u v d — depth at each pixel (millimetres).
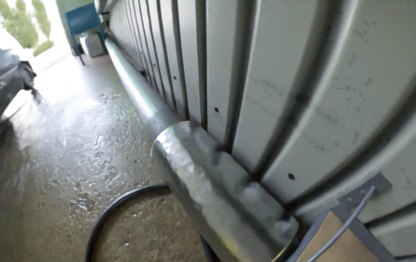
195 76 359
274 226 188
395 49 51
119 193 509
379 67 73
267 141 260
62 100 1034
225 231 197
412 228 55
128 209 469
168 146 302
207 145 302
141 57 751
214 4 190
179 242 407
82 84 1223
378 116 91
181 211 480
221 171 256
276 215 205
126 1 535
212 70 292
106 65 1550
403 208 77
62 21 1808
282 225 190
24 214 327
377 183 104
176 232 430
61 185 492
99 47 1964
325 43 115
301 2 100
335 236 111
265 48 171
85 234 372
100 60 1770
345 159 143
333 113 137
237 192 228
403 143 71
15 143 640
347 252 128
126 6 572
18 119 890
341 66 106
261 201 222
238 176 256
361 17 63
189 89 427
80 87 1182
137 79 556
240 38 200
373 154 113
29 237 266
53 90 1245
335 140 147
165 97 712
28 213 341
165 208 484
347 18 77
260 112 241
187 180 255
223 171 257
